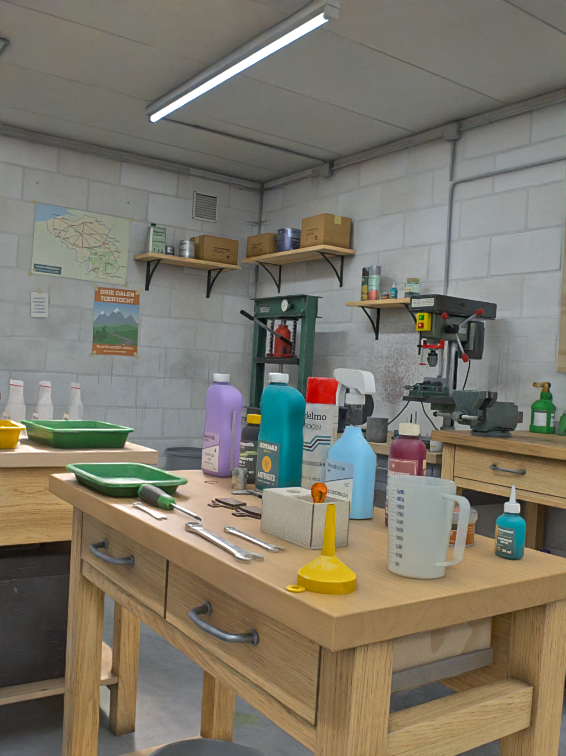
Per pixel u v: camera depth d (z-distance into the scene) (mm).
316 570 839
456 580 912
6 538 1890
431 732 888
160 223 4720
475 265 3529
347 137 4036
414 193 3896
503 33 2695
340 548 1048
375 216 4150
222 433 1657
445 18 2614
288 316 4193
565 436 2879
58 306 4366
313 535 1029
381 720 824
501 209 3412
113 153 4518
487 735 951
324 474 1386
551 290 3169
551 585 966
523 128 3323
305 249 4285
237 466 1678
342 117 3723
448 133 3654
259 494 1431
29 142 4222
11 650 1959
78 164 4394
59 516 1969
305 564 949
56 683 2005
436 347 3147
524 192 3308
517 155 3346
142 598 1257
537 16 2546
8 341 4205
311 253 4351
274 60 3077
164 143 4348
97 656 1552
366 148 4211
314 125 3872
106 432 2061
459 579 917
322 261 4542
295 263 4781
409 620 814
